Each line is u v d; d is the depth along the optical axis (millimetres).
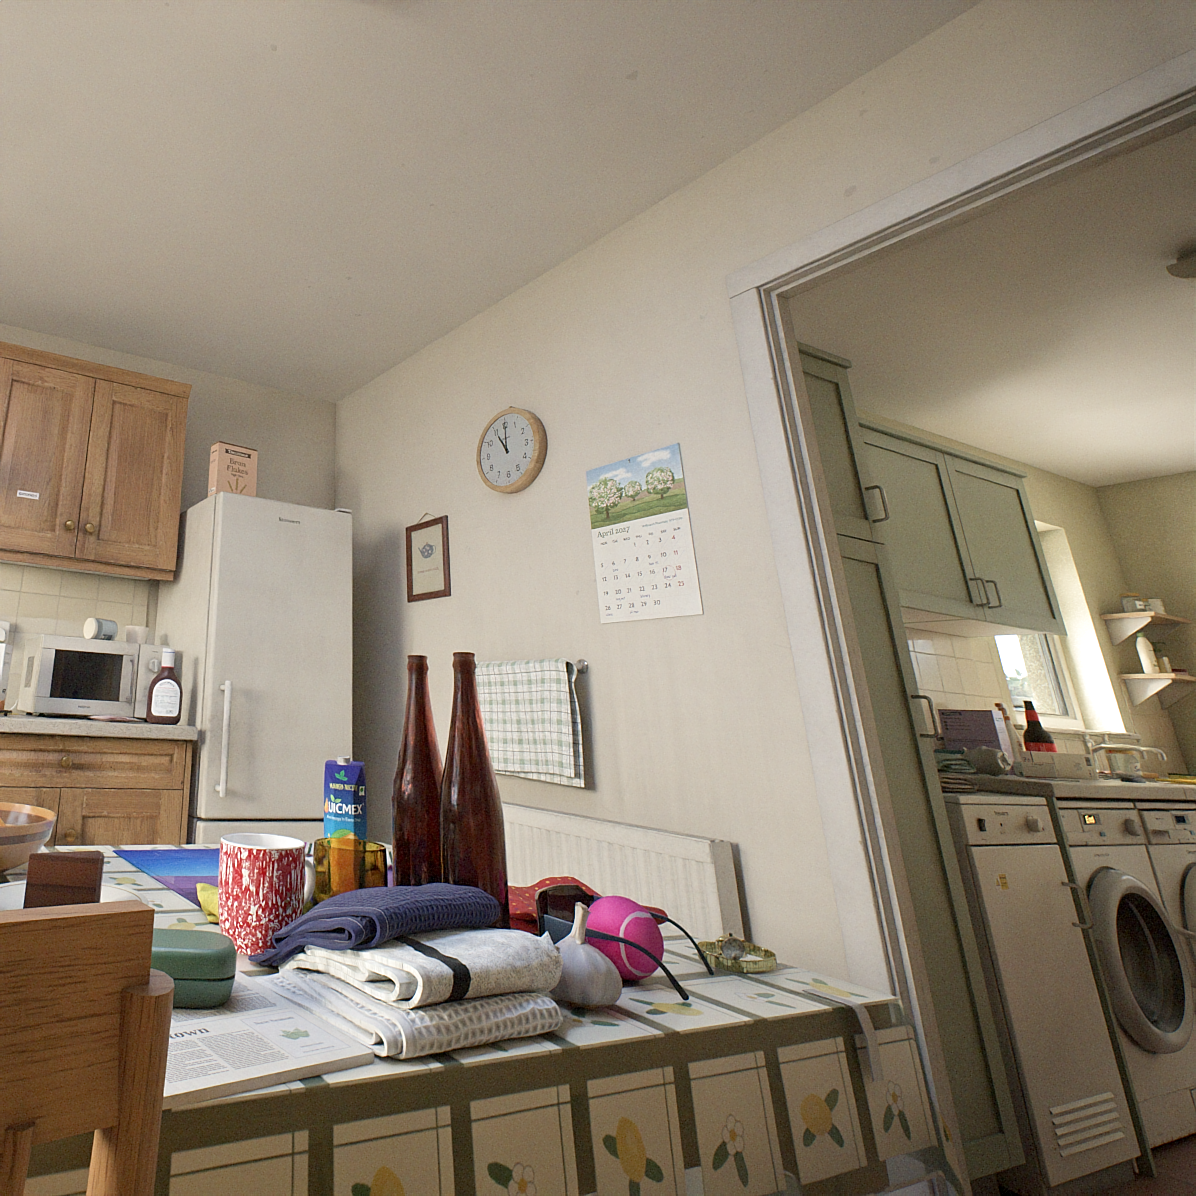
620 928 686
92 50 1810
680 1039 584
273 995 587
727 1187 554
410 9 1659
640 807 1937
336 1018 547
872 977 1438
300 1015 551
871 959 1445
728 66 1755
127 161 2173
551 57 1758
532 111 1915
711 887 1651
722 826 1748
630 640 2047
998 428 3610
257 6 1673
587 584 2205
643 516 2072
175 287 2809
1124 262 2361
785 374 1823
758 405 1828
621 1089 542
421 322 2955
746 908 1672
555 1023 559
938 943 1786
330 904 633
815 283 1849
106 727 2271
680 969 734
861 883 1479
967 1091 1692
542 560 2375
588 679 2145
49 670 2482
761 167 1945
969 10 1588
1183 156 1938
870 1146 656
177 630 2808
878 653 2000
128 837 2252
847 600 1678
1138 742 3697
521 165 2100
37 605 2900
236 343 3210
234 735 2437
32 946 305
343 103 1924
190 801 2426
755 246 1922
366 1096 476
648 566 2031
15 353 2799
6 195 2350
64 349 3241
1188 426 3472
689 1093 621
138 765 2320
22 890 827
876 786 1526
